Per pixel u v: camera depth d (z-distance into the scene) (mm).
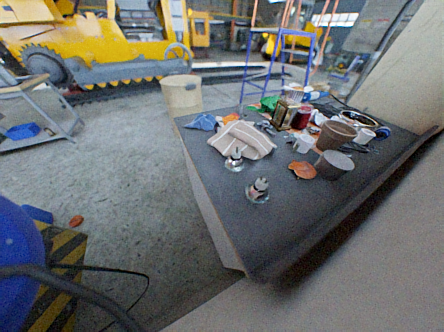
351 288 123
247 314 198
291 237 260
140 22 2821
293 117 505
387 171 306
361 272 135
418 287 83
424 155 424
